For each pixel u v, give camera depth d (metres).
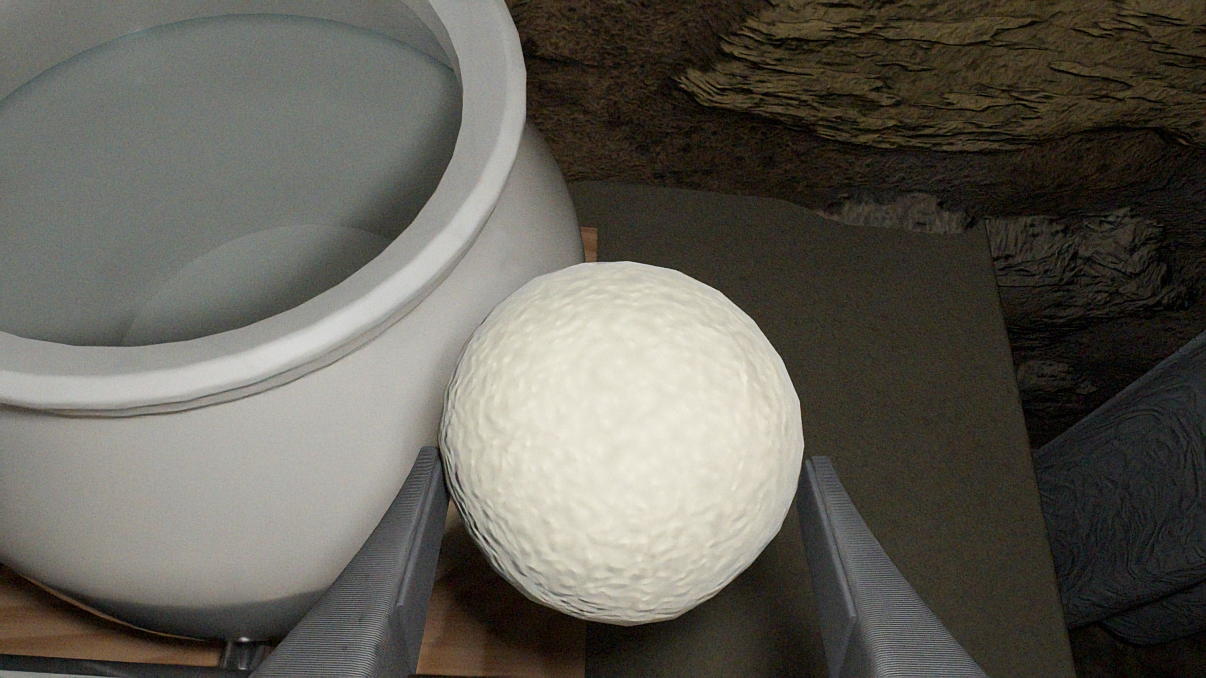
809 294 0.558
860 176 0.566
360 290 0.220
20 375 0.199
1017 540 0.491
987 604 0.472
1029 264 0.619
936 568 0.479
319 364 0.222
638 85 0.513
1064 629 0.470
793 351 0.537
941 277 0.573
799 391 0.524
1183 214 0.598
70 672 0.254
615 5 0.463
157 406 0.211
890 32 0.454
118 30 0.346
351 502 0.262
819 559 0.150
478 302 0.267
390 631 0.129
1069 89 0.481
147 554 0.254
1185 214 0.597
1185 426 0.667
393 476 0.266
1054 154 0.545
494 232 0.271
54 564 0.260
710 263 0.562
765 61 0.470
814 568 0.153
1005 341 0.554
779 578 0.469
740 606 0.460
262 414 0.235
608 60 0.498
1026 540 0.491
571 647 0.428
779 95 0.494
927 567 0.479
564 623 0.433
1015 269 0.621
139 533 0.249
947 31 0.453
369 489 0.263
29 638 0.408
